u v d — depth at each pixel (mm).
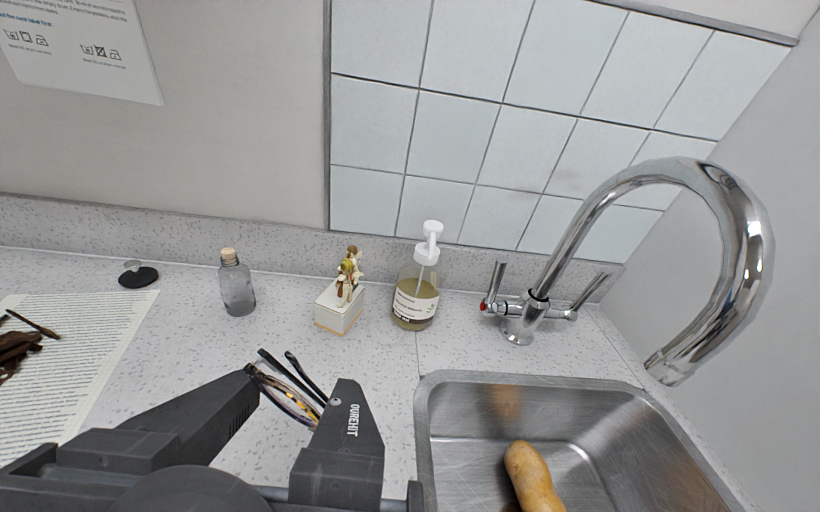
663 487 372
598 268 501
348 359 379
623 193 292
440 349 415
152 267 445
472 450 471
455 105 349
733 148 370
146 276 428
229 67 326
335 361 374
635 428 415
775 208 325
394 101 345
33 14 293
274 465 276
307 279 488
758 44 320
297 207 433
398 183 406
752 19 313
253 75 332
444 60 321
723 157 379
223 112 354
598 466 471
